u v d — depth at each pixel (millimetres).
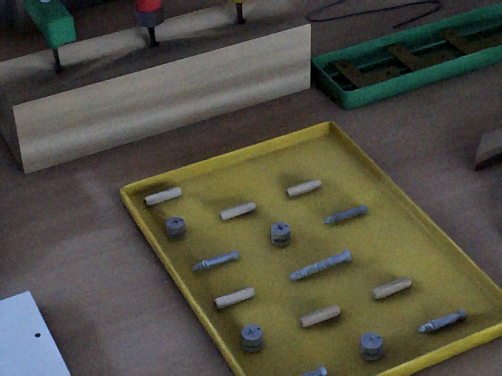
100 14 1167
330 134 981
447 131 988
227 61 986
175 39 988
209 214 895
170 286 832
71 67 953
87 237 879
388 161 953
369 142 976
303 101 1030
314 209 898
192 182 929
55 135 941
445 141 975
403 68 1054
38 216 901
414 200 910
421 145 971
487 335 775
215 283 830
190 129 996
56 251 866
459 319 796
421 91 1040
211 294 820
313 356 769
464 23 1124
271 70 1015
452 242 847
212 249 861
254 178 932
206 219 890
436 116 1007
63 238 878
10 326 780
